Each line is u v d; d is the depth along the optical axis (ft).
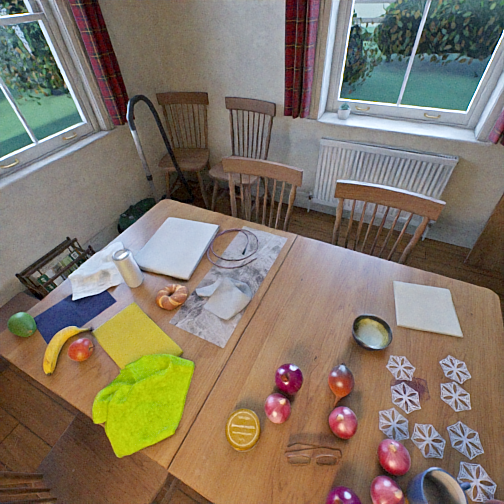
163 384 2.644
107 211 7.470
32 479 2.886
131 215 7.490
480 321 3.002
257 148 8.093
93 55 5.685
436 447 2.234
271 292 3.380
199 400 2.553
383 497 1.895
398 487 1.953
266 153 7.543
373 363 2.730
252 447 2.219
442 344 2.838
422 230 4.054
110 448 3.162
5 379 5.244
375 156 6.507
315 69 6.100
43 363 2.767
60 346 2.921
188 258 3.769
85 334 3.075
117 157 7.278
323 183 7.554
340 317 3.102
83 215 6.877
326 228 7.934
